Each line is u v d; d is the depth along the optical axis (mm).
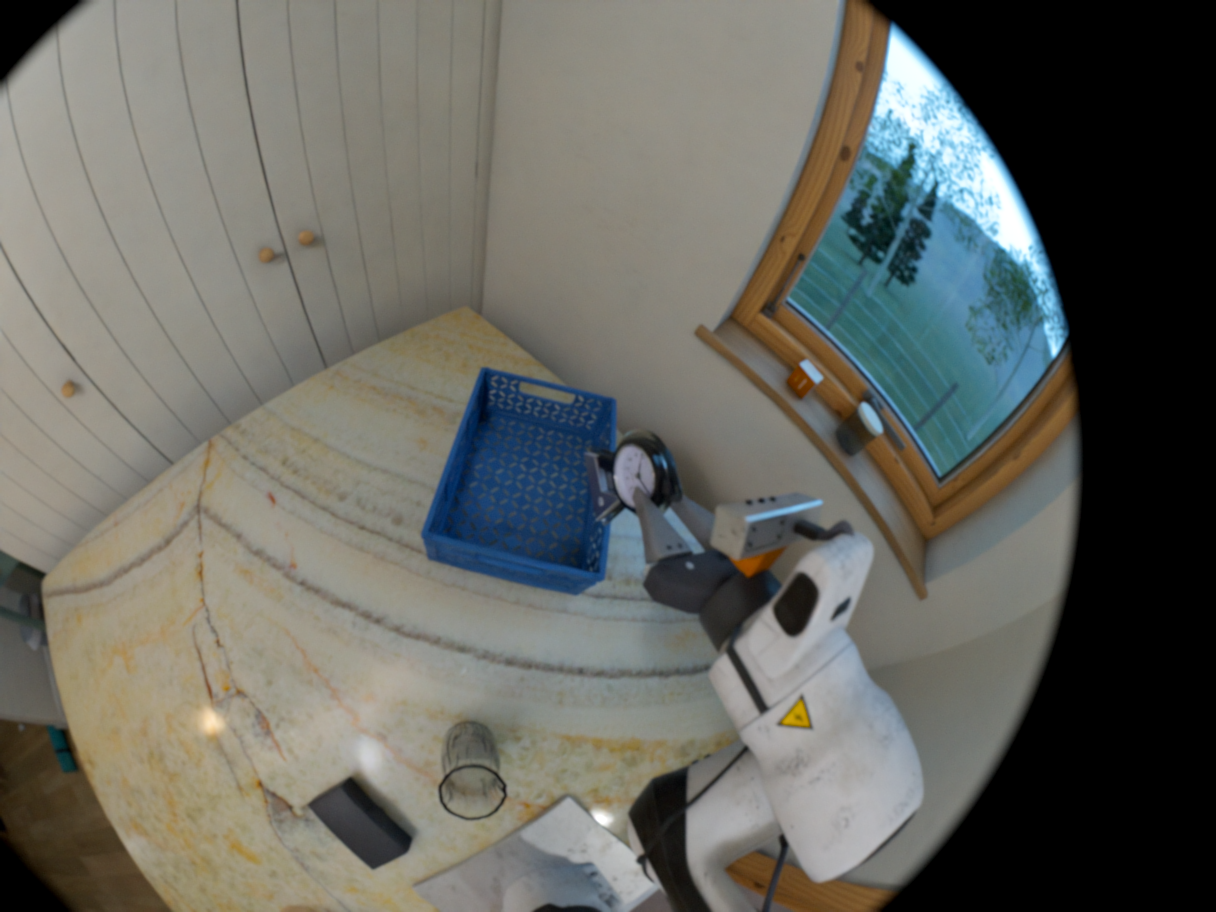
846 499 443
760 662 118
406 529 585
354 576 537
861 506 411
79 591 427
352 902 213
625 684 453
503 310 1074
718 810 100
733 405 614
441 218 773
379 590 527
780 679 104
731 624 156
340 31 250
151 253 374
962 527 201
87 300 319
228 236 476
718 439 691
